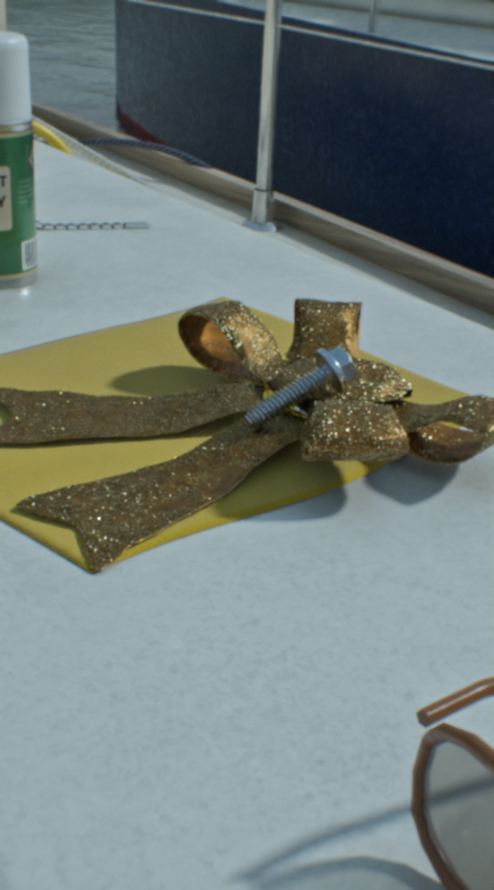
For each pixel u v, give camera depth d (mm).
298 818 281
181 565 388
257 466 459
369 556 399
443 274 1518
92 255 731
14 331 594
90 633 349
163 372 549
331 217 1746
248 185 1928
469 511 433
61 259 719
